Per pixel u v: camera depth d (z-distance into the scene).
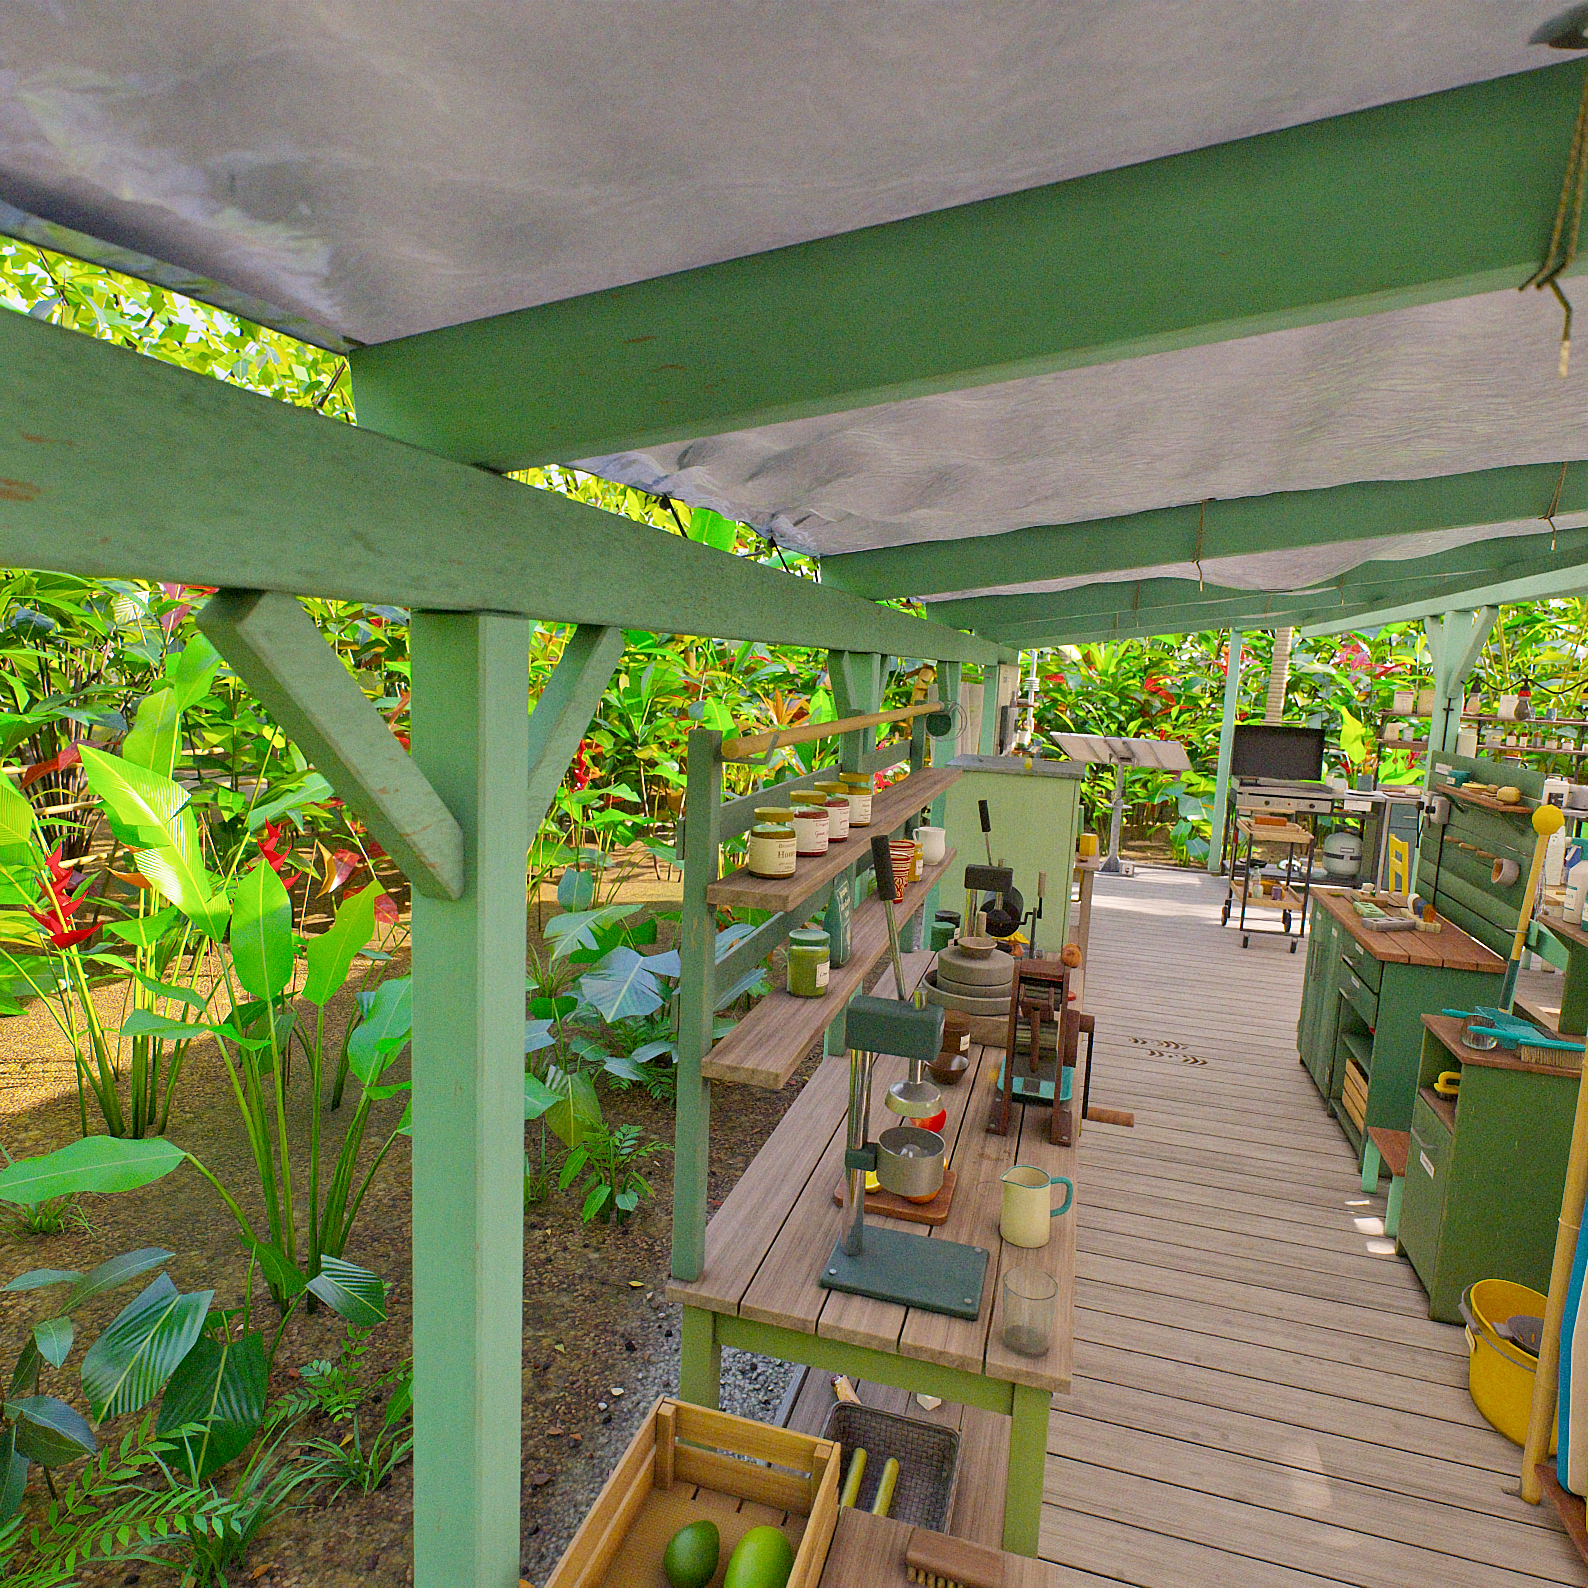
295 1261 3.063
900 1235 1.628
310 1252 2.919
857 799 1.970
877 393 0.877
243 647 0.747
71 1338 2.103
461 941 1.029
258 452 0.717
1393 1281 3.049
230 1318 2.718
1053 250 0.819
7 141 0.644
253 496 0.716
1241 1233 3.280
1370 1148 3.558
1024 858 3.998
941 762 4.587
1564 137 0.716
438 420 0.995
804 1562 1.184
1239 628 8.825
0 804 3.193
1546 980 6.360
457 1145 1.059
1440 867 4.275
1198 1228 3.295
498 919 1.049
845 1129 2.029
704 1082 1.478
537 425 0.965
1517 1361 2.363
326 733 0.822
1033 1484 1.390
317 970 2.669
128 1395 2.212
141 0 0.518
